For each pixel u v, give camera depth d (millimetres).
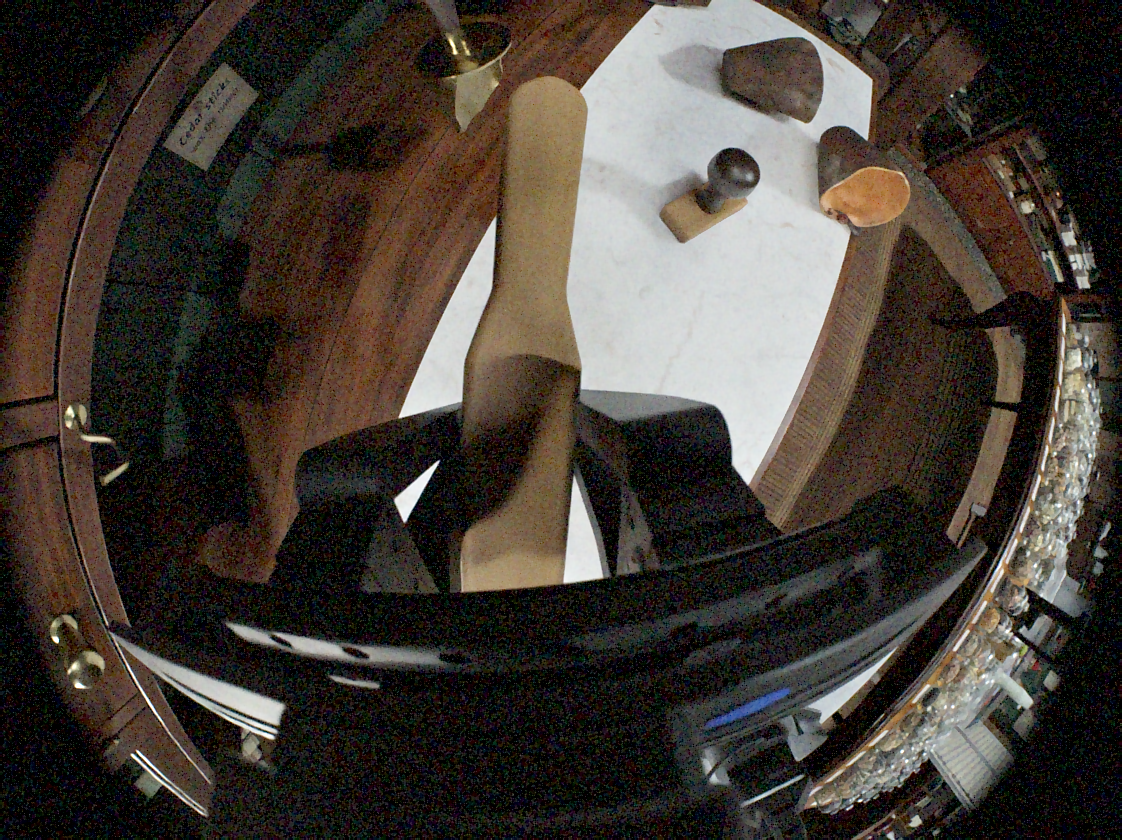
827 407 1095
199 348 246
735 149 140
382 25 188
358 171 221
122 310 132
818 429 1110
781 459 1134
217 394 257
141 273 138
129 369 159
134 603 105
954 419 1049
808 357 228
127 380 160
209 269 217
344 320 241
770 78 149
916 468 1101
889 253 973
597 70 198
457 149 217
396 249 231
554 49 196
